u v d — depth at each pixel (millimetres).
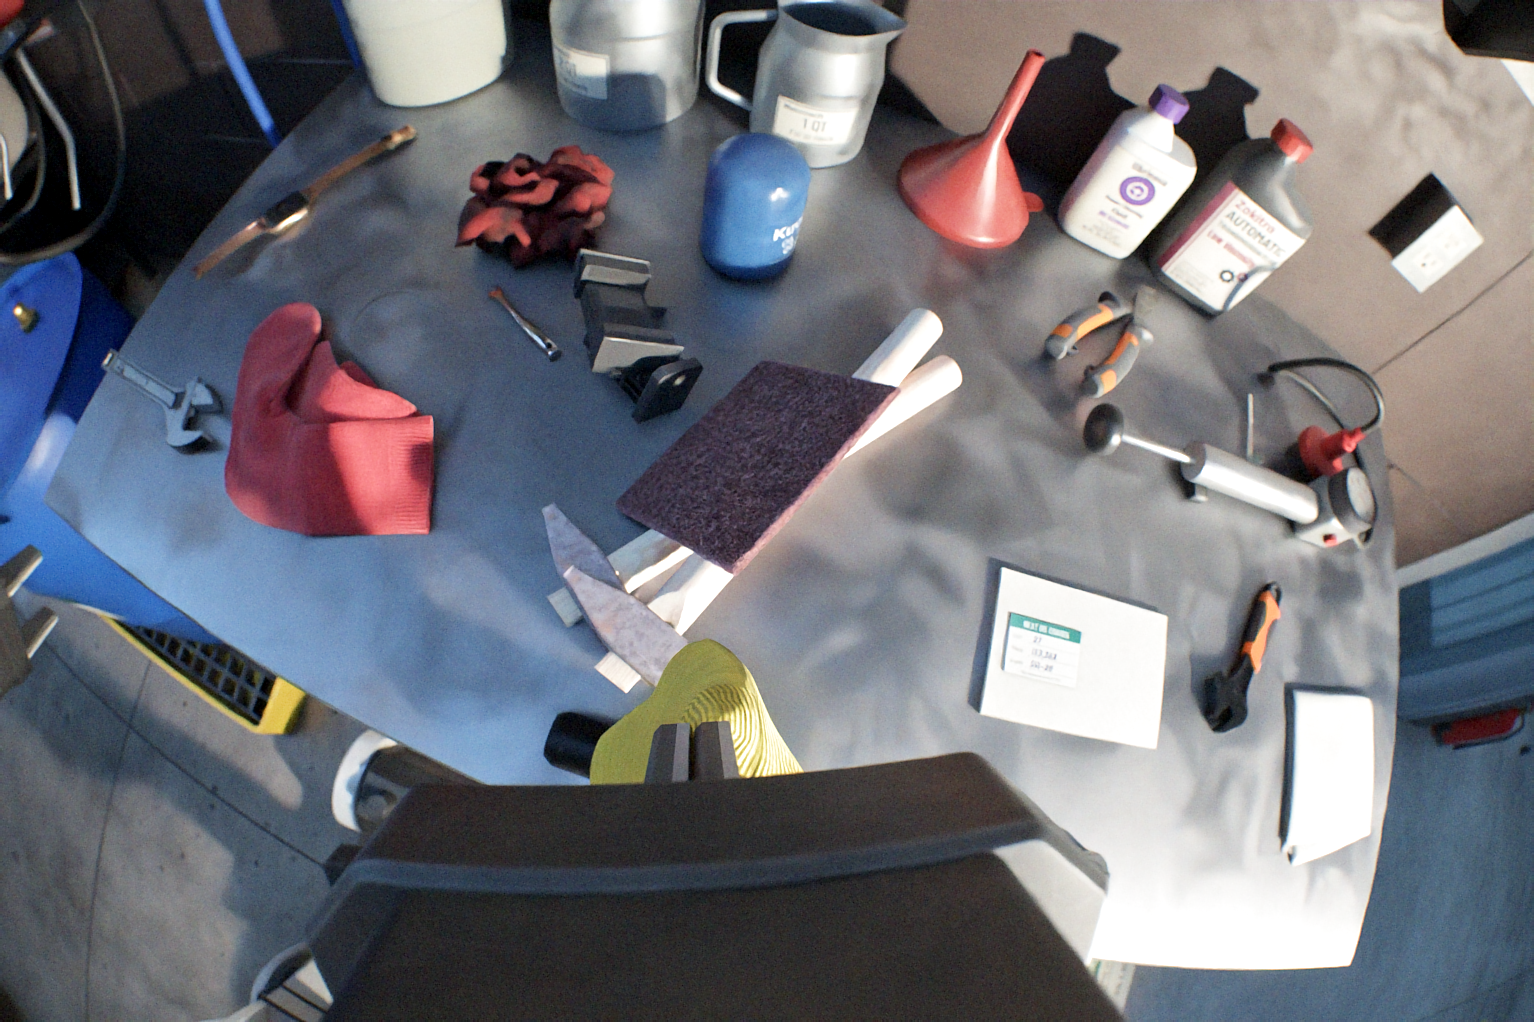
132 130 832
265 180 460
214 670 1044
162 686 1070
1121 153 431
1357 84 298
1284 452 494
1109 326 504
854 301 473
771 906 65
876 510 419
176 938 885
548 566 382
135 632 1017
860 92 444
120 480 356
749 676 195
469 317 431
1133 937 342
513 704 354
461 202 466
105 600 680
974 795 81
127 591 703
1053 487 442
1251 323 545
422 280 438
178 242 1298
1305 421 513
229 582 350
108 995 760
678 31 429
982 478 437
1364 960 1127
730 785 89
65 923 792
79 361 500
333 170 457
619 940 59
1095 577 424
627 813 82
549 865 69
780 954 57
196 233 1231
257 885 978
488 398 413
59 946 757
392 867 66
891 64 520
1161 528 444
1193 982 1112
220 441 378
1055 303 502
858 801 83
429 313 429
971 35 460
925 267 494
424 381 411
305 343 392
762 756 165
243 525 363
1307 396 527
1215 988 1106
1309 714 403
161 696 1062
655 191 488
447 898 64
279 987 418
